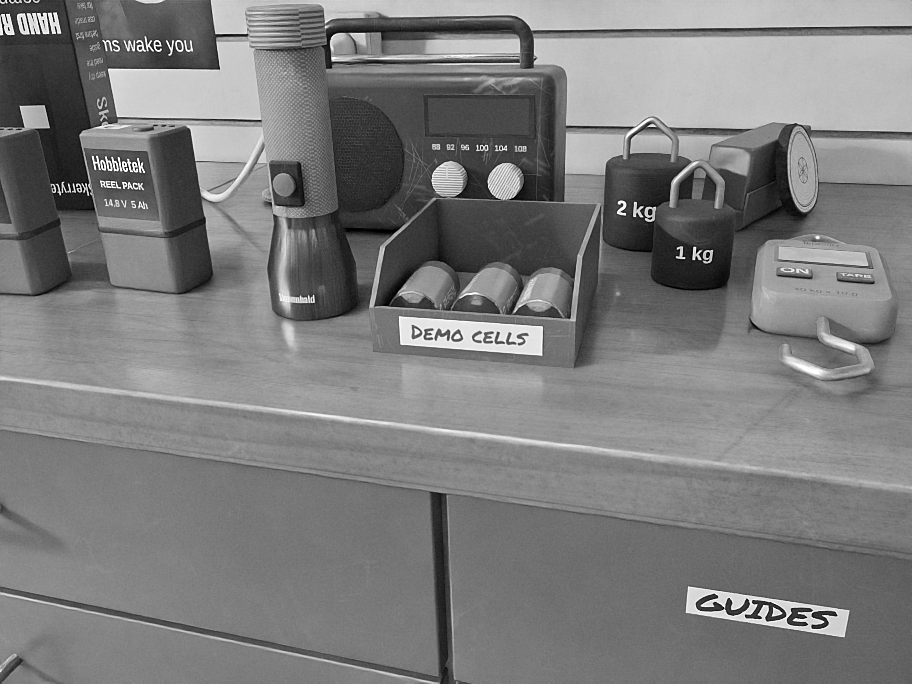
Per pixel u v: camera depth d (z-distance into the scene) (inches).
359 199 28.55
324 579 20.52
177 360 20.12
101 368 19.83
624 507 16.19
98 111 32.88
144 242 23.89
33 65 31.46
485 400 17.79
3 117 32.39
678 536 17.13
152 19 39.76
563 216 23.61
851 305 19.51
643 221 26.24
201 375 19.32
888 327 19.55
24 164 23.55
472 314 19.16
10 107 32.20
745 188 27.96
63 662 25.06
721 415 16.90
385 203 28.48
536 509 17.86
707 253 22.91
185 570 21.82
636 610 18.20
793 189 28.91
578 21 34.49
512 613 19.25
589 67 35.11
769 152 28.69
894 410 16.88
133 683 24.49
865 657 17.05
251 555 20.90
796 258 22.25
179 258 23.96
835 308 19.60
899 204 31.01
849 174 33.96
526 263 24.47
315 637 21.46
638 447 15.87
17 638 25.22
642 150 35.88
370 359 19.85
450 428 16.74
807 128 31.01
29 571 23.71
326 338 21.09
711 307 22.24
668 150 35.58
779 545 16.55
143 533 21.70
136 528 21.70
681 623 18.00
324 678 22.02
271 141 20.75
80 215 33.04
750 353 19.54
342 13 35.43
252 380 19.00
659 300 22.81
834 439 15.92
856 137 33.61
